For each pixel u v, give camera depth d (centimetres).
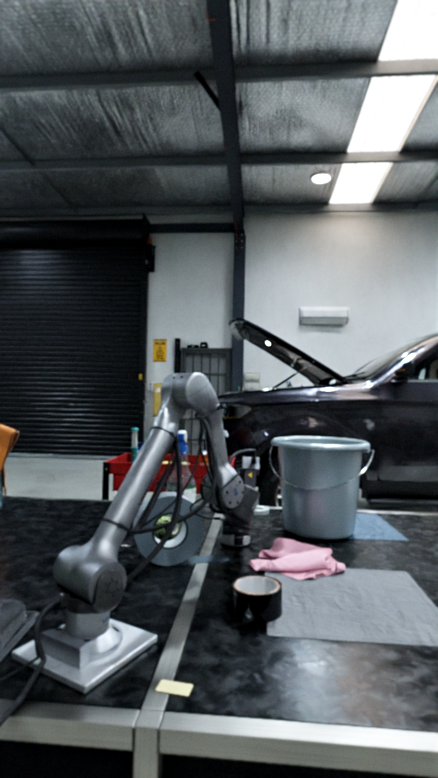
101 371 875.6
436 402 372.8
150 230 870.7
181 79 515.9
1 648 67.4
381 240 843.6
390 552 118.6
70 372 882.0
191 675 64.3
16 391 890.1
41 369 885.7
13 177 762.8
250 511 94.3
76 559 69.0
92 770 108.6
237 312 841.9
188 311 870.9
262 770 109.5
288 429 381.8
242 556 113.3
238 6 430.9
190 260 872.9
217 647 71.7
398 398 376.0
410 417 374.3
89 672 62.6
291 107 575.2
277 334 855.6
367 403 377.5
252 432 387.9
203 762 111.7
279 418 384.8
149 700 58.8
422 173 719.1
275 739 52.8
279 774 108.5
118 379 872.4
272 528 138.5
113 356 874.8
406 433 374.3
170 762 111.4
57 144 664.4
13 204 868.5
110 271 878.7
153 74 518.8
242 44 476.9
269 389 394.4
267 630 77.1
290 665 67.2
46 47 487.7
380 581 99.1
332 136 632.0
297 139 641.7
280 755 52.7
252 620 77.9
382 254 842.8
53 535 127.3
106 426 872.2
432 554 117.7
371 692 61.3
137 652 68.7
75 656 63.7
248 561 109.9
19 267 894.4
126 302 874.6
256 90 546.3
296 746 52.6
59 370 882.6
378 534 134.1
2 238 863.8
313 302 851.4
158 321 875.4
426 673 65.9
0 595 88.7
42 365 885.8
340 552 117.8
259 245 862.4
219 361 853.3
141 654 69.3
